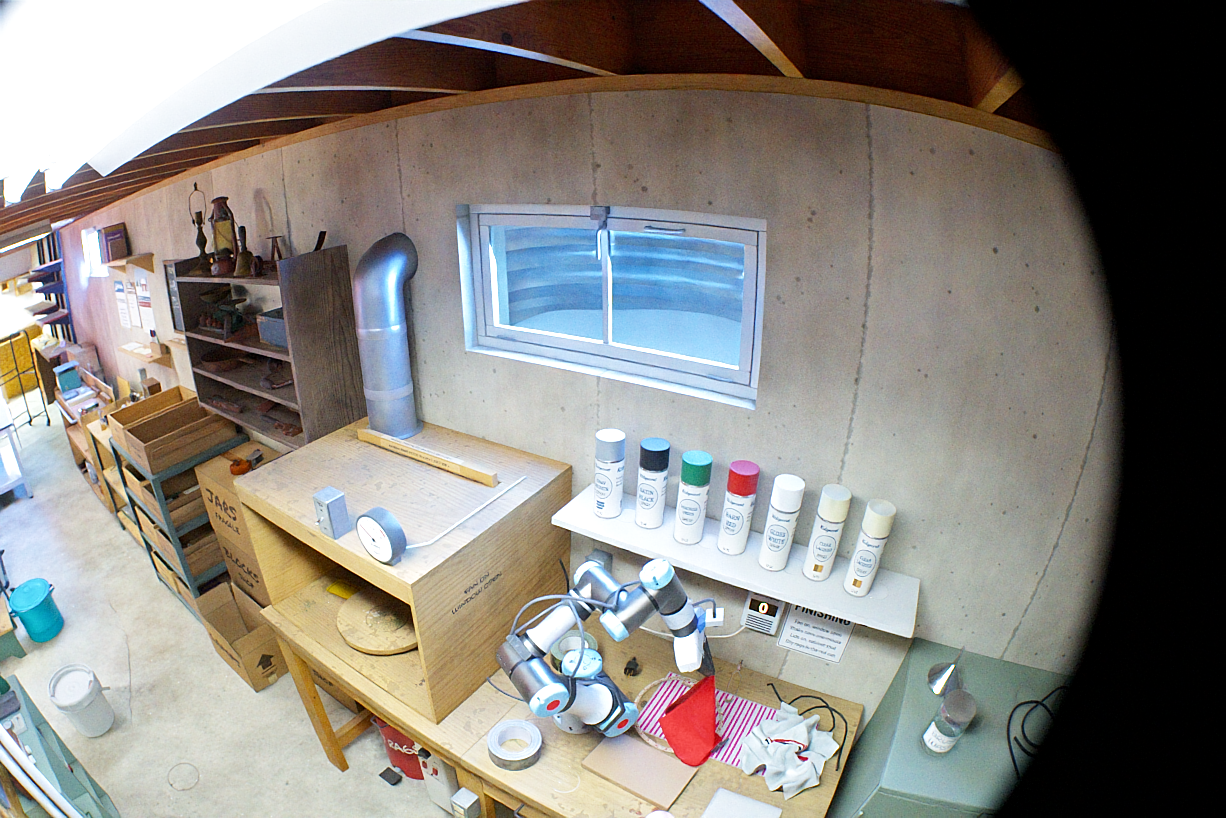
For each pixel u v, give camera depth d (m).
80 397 3.815
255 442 2.685
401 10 0.342
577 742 1.257
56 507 4.082
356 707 2.319
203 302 2.314
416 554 1.232
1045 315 0.656
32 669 2.374
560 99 1.181
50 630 2.627
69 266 4.690
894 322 0.904
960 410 0.853
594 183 1.220
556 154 1.248
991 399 0.796
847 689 1.200
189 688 2.449
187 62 0.338
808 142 0.886
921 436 0.930
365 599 1.722
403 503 1.423
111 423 2.744
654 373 1.360
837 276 0.954
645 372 1.375
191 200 2.424
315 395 1.853
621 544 1.291
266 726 2.276
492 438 1.706
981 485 0.853
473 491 1.456
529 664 1.059
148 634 2.786
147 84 0.383
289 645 1.746
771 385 1.129
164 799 1.812
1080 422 0.641
